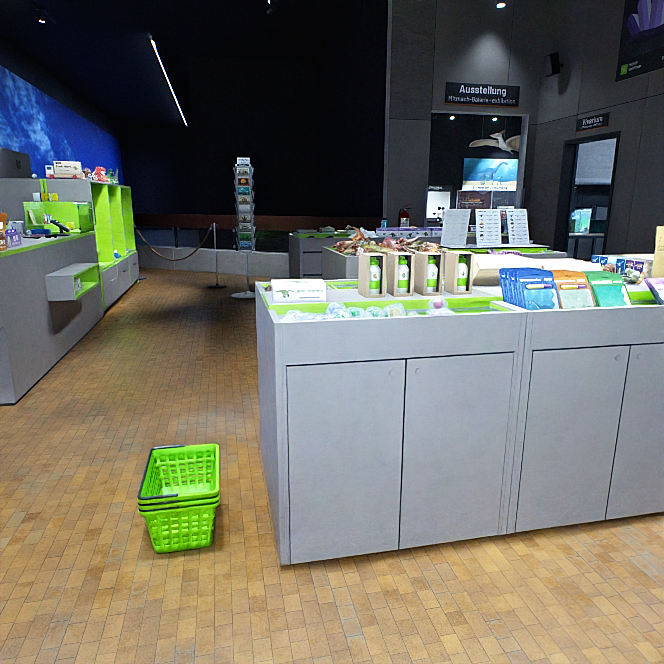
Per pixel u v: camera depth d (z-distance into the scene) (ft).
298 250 18.382
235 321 18.584
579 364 6.198
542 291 6.243
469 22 24.373
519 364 6.024
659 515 7.097
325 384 5.560
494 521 6.486
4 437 9.364
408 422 5.882
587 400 6.348
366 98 28.124
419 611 5.410
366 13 27.388
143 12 30.676
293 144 42.725
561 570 6.024
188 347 15.226
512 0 24.557
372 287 6.389
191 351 14.818
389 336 5.591
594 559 6.213
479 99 25.319
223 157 41.809
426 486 6.140
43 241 13.340
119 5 29.600
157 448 7.165
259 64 40.766
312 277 18.459
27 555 6.242
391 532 6.186
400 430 5.884
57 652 4.900
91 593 5.640
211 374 12.843
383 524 6.136
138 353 14.601
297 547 5.964
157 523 6.111
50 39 35.846
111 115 67.162
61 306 14.197
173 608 5.436
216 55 39.578
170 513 6.098
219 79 40.410
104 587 5.729
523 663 4.803
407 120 24.830
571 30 23.439
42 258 12.870
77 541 6.503
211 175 41.936
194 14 30.968
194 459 7.288
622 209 20.983
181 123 73.718
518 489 6.451
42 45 37.229
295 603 5.511
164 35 34.887
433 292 6.545
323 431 5.686
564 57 23.990
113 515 7.046
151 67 43.178
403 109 24.668
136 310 20.403
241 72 40.626
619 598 5.600
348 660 4.827
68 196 17.993
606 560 6.196
